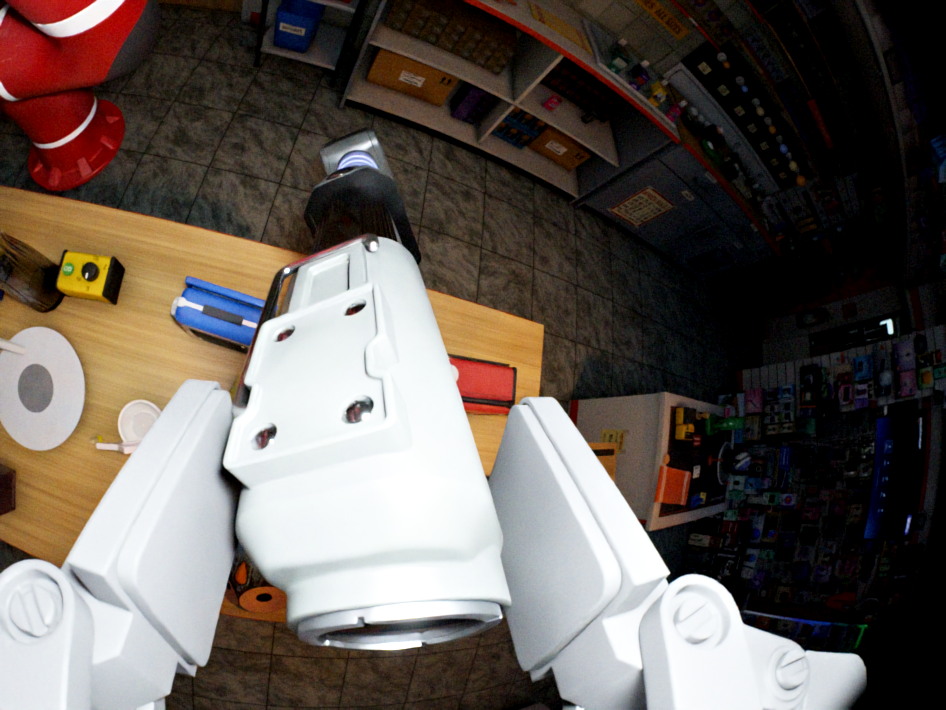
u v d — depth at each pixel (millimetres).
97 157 507
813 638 954
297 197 1603
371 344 58
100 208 509
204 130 1514
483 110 1775
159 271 530
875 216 1166
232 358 547
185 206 1431
